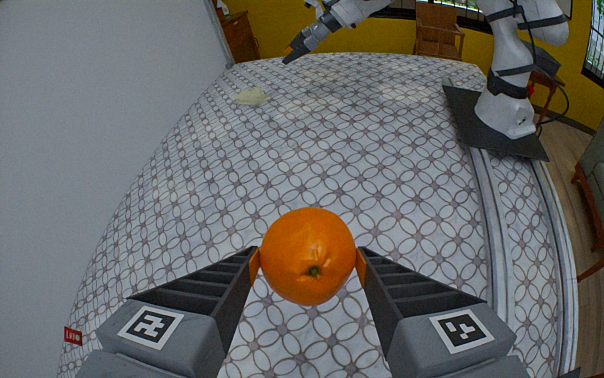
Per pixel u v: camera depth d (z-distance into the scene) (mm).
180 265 468
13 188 272
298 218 126
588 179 708
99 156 552
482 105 465
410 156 516
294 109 718
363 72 798
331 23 427
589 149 667
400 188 471
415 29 1418
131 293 444
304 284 112
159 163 716
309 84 803
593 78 649
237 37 1580
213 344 64
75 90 416
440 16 1143
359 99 689
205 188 590
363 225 441
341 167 537
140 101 668
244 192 552
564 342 155
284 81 858
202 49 904
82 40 374
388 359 67
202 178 615
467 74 706
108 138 574
